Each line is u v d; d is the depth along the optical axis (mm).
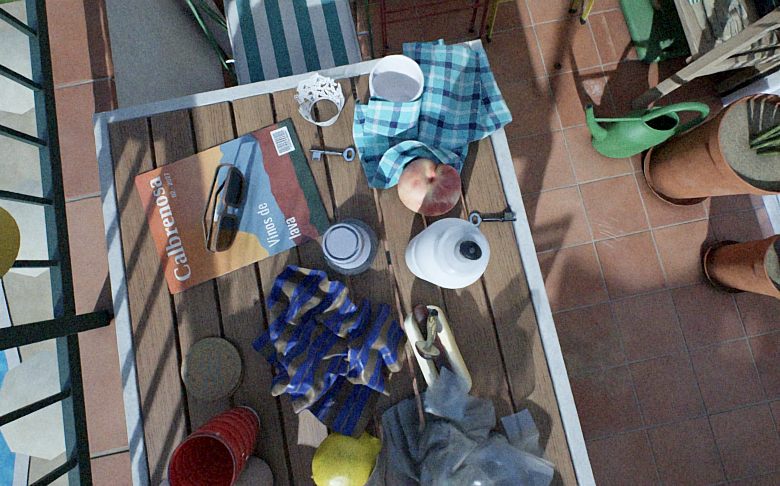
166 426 449
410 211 481
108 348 560
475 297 467
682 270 1194
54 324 473
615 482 1115
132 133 496
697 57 1005
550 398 452
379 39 1299
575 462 444
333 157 491
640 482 1114
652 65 1283
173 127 497
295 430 448
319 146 493
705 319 1174
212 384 447
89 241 581
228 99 503
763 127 962
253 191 481
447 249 463
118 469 538
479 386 454
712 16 992
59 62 619
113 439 544
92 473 538
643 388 1148
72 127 605
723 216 1216
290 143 489
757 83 1144
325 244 373
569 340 1167
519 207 483
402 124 436
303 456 444
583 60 1286
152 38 788
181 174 484
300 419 449
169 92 815
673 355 1161
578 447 445
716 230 1210
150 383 455
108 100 610
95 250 579
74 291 571
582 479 441
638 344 1165
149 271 473
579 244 1207
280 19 779
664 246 1204
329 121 463
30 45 545
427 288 469
